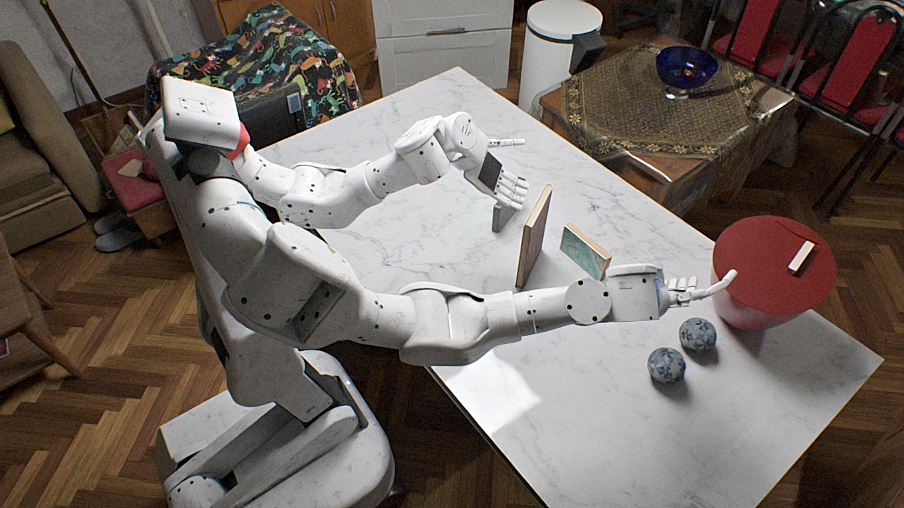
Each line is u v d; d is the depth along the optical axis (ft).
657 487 3.657
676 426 3.932
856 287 7.768
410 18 9.675
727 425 3.936
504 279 4.802
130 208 7.484
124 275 7.925
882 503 4.317
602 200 5.447
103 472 6.105
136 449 6.273
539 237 4.656
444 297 3.133
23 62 8.217
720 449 3.823
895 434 5.687
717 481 3.682
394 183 3.604
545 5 8.467
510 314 3.019
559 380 4.169
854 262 8.067
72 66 9.760
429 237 5.127
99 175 9.339
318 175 3.843
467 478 6.058
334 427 4.803
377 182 3.614
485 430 3.914
